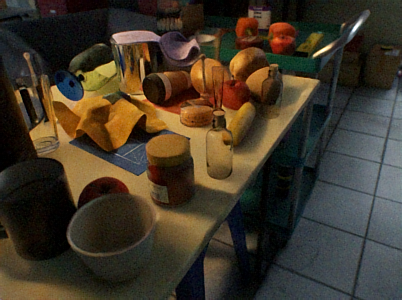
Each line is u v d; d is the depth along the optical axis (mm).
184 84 736
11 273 365
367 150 1886
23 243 357
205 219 423
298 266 1247
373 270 1220
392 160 1795
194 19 1219
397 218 1434
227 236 1386
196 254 387
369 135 2023
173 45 856
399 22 2606
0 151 373
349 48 2593
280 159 1064
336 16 2810
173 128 630
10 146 381
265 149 556
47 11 3672
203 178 495
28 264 374
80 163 542
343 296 1138
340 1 2740
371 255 1276
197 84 722
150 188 440
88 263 317
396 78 2777
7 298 339
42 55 1281
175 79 714
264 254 1300
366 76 2629
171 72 723
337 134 2048
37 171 396
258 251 1111
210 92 718
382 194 1568
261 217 1025
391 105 2355
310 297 1139
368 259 1261
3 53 1587
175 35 877
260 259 1132
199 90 729
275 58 908
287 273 1223
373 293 1142
